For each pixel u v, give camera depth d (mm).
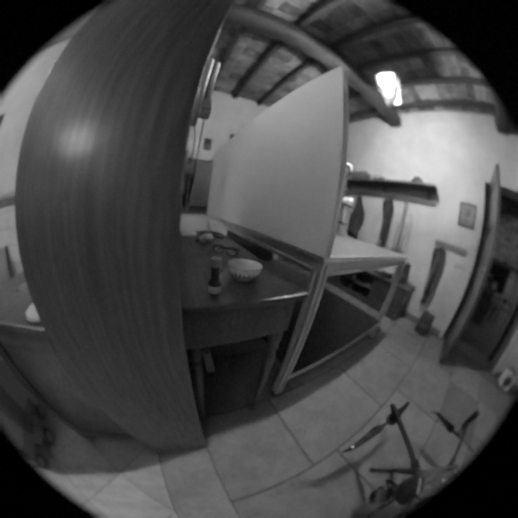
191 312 355
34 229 104
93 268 160
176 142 155
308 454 473
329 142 472
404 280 1688
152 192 165
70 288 150
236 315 438
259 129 884
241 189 1148
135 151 140
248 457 470
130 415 259
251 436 589
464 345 947
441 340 1180
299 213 652
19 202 79
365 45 501
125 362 216
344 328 1218
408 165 1577
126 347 209
